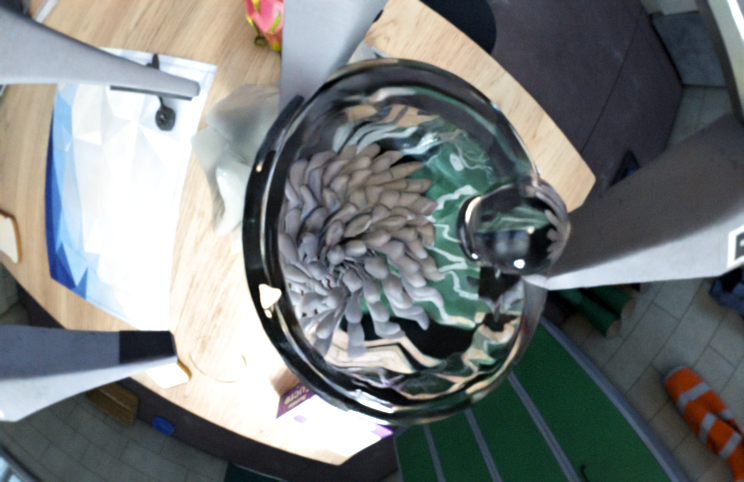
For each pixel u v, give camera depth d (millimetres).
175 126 288
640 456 426
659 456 363
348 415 402
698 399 437
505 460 890
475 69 288
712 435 274
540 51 890
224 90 281
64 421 1052
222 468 1672
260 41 263
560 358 958
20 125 235
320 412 396
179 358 414
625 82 918
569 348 942
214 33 252
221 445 1664
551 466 701
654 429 601
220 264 358
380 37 271
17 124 233
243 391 446
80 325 384
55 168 278
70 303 366
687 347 633
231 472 1683
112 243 333
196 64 263
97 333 71
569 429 738
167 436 1608
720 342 465
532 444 836
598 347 1122
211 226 338
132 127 280
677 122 952
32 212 296
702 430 340
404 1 254
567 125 1014
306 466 1788
